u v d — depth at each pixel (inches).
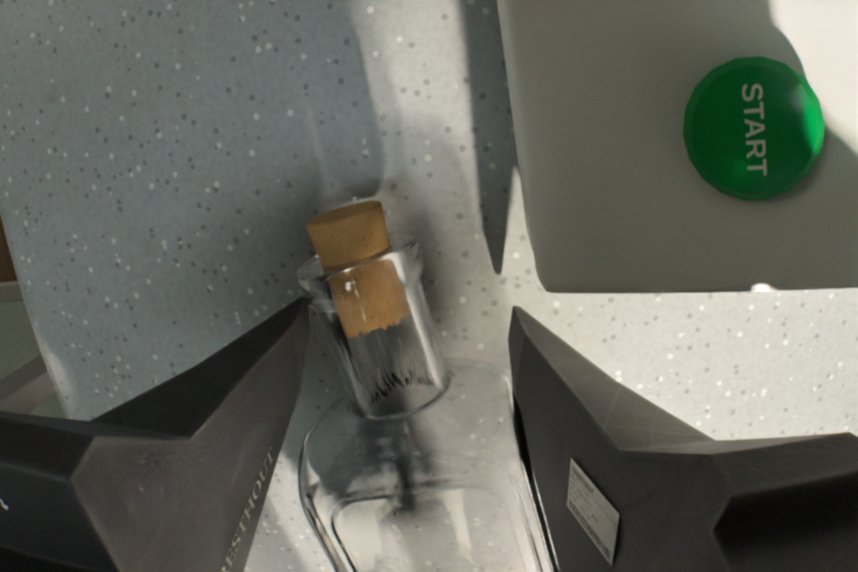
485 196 5.13
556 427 3.61
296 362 4.23
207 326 5.49
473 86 4.93
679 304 5.28
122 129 5.10
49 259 5.43
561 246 3.51
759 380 5.44
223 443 2.90
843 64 2.56
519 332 4.50
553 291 3.63
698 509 2.00
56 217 5.32
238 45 4.91
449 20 4.82
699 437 2.85
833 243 2.79
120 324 5.54
